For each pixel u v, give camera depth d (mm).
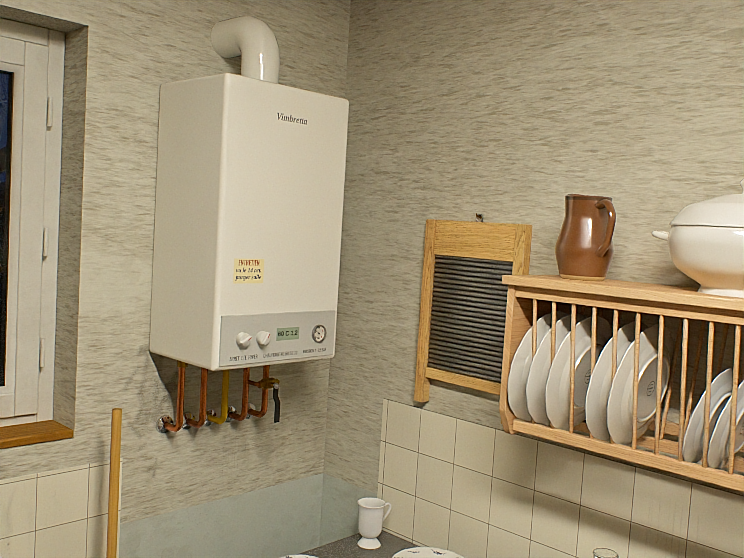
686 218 1487
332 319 2079
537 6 1960
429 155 2210
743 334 1622
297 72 2303
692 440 1481
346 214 2449
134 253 1976
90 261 1893
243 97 1811
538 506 1964
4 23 1814
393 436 2309
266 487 2364
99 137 1881
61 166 1943
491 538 2065
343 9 2411
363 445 2404
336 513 2491
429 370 2182
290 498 2440
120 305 1961
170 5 1984
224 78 1780
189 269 1886
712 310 1424
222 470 2239
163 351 1972
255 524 2346
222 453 2233
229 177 1804
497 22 2045
